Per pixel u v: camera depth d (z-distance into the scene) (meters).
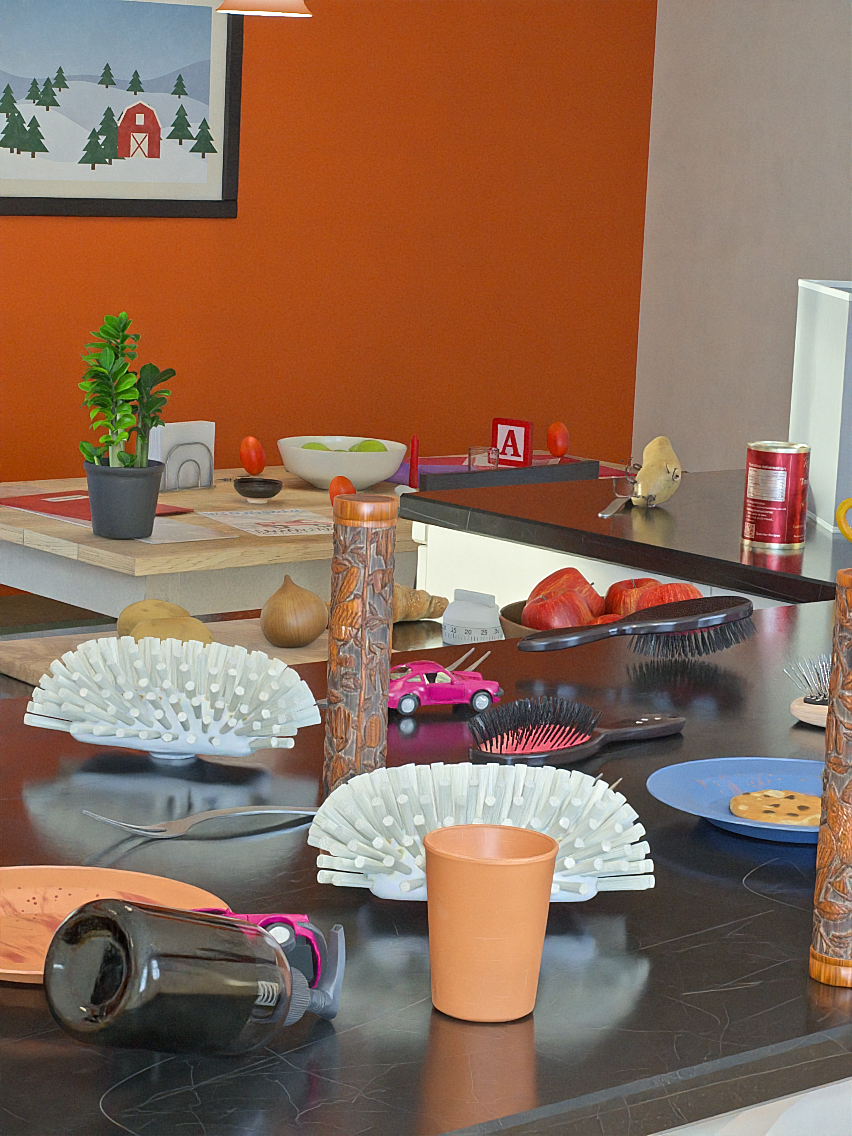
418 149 6.526
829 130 6.554
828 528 3.245
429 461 5.924
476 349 6.742
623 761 2.027
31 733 2.031
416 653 2.396
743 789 1.924
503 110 6.679
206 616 3.230
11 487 5.259
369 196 6.452
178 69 6.036
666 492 3.372
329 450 5.411
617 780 1.968
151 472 4.691
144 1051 1.364
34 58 5.797
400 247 6.537
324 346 6.434
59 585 4.883
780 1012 1.468
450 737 2.080
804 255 6.643
